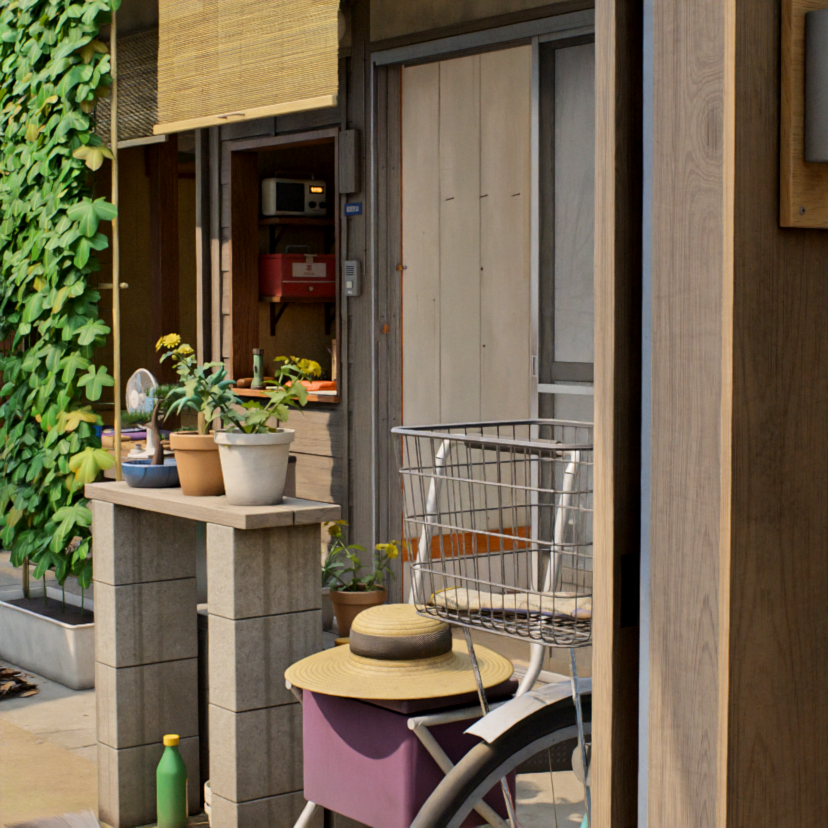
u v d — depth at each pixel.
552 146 5.024
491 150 6.039
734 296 1.574
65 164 5.055
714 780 1.616
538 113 5.059
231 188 6.463
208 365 3.355
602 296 1.684
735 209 1.568
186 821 3.709
